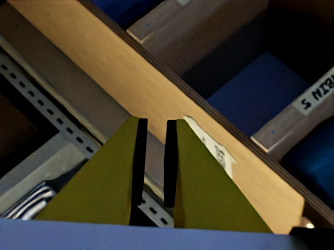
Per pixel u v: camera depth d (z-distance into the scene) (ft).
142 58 5.003
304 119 4.700
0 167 7.309
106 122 6.433
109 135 6.384
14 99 8.639
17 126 7.410
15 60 7.273
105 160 0.496
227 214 0.406
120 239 0.273
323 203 4.515
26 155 7.486
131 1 5.976
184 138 0.569
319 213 4.503
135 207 8.110
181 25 5.216
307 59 6.074
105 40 5.370
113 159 0.500
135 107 6.096
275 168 4.624
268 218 5.435
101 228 0.282
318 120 4.910
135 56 5.091
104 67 5.939
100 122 6.437
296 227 0.288
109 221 0.385
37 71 6.731
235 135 4.730
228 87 6.416
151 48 5.160
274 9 5.895
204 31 5.505
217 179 0.469
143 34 5.024
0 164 7.276
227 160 5.166
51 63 6.699
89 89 6.568
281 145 4.742
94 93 6.549
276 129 4.686
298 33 5.876
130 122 0.611
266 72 6.443
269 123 4.705
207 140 5.190
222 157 5.206
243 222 0.395
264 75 6.433
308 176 4.805
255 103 6.339
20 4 6.611
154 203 6.580
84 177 0.456
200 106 4.826
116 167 0.482
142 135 0.583
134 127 0.595
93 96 6.538
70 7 5.451
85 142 6.856
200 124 5.067
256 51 6.387
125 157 0.506
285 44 6.184
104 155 0.508
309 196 4.538
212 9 5.353
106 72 6.004
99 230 0.280
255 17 5.913
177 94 4.981
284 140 4.711
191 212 0.406
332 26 5.403
